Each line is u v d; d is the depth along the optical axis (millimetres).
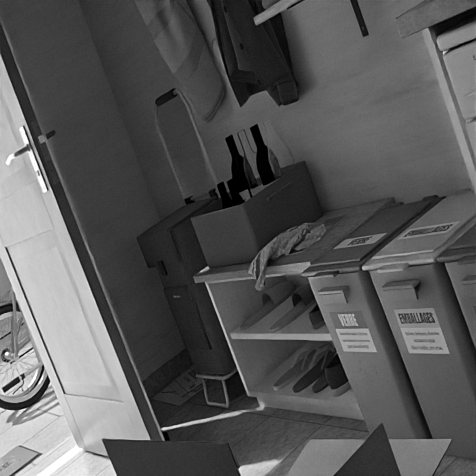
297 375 3030
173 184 3825
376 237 2303
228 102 3206
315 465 1996
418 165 2490
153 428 3031
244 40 2660
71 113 3891
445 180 2421
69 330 3297
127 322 3966
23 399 5023
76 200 3880
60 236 2996
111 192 3964
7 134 3065
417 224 2209
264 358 3206
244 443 2966
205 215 2950
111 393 3190
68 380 3547
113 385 3131
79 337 3233
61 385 3666
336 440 2019
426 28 1429
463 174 2353
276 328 2867
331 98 2705
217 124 3329
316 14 2612
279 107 2952
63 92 3878
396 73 2423
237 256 2872
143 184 4044
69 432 4160
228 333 3139
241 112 3159
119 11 3643
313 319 2677
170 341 4065
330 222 2726
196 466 1515
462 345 1988
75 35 3920
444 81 1440
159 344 4037
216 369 3353
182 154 3653
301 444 2725
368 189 2722
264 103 3017
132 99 3848
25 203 3169
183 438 3308
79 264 2946
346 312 2318
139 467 1685
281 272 2598
